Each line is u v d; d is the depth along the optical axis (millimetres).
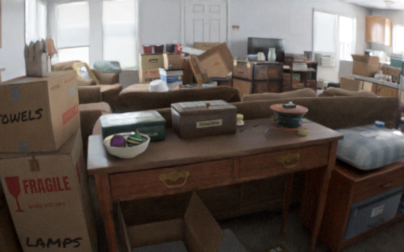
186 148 1138
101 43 5400
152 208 1648
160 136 1206
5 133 1148
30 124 1151
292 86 6598
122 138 1036
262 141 1216
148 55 5414
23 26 3226
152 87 2963
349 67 6383
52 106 1170
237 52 6426
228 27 6169
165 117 1445
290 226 1911
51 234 1278
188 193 1692
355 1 6633
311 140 1233
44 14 4695
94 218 1806
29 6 3522
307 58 6749
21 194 1181
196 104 1309
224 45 5717
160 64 5537
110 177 998
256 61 4283
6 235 1204
